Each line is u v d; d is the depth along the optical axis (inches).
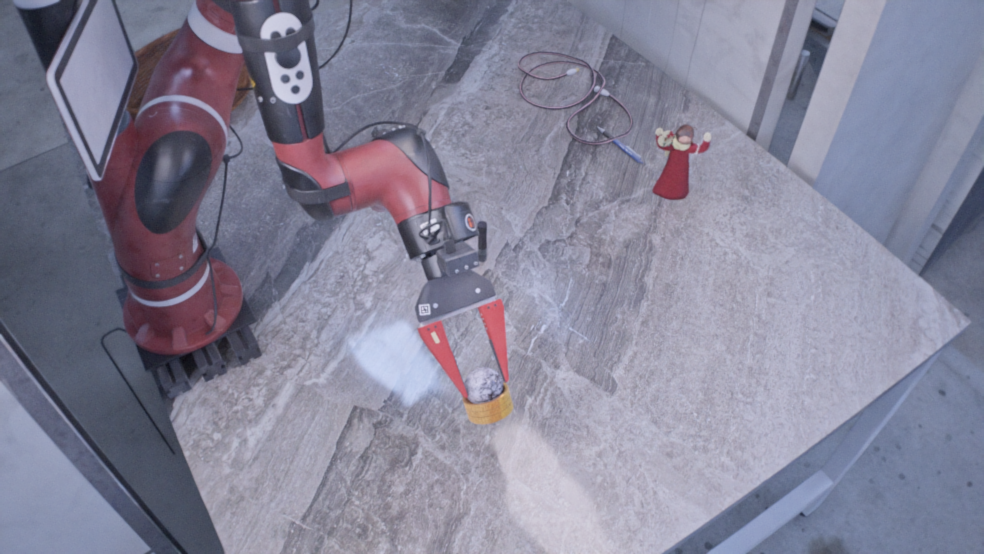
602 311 52.80
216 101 42.78
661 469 45.16
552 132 65.13
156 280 44.64
